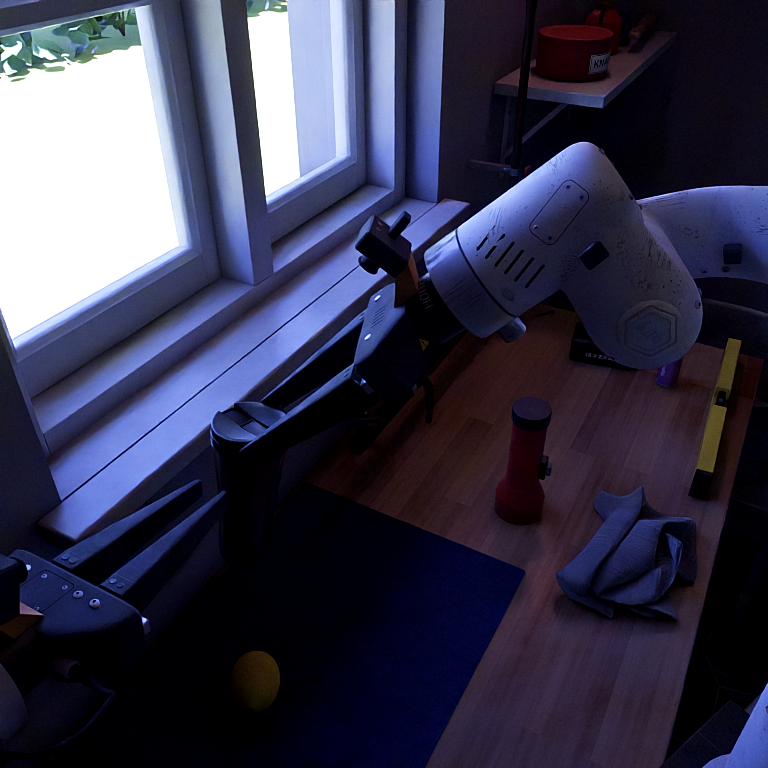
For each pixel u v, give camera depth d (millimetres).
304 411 538
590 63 1301
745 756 605
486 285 484
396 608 910
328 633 881
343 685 827
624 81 1334
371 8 1086
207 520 562
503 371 1321
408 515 1038
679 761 720
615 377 1304
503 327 529
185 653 861
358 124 1172
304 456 1084
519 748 769
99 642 445
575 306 490
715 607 1962
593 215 451
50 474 662
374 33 1104
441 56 1113
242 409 628
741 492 1718
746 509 1700
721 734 742
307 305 972
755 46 1630
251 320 942
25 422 622
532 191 468
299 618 899
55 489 673
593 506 1050
